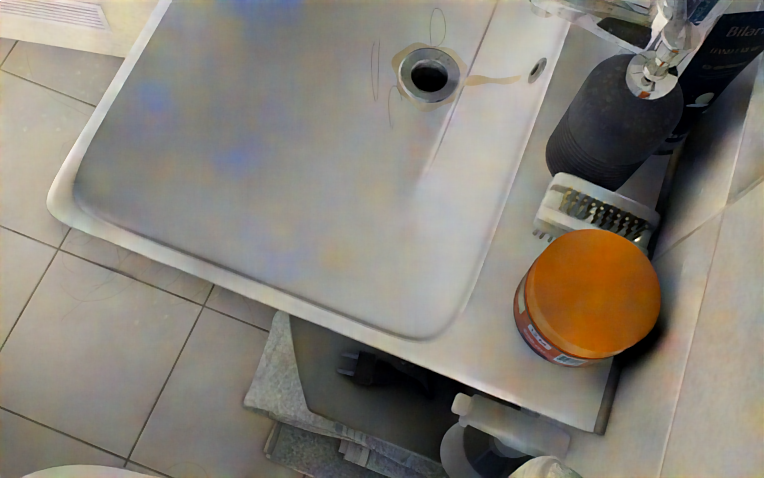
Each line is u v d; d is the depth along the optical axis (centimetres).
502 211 62.2
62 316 144.4
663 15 56.9
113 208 63.2
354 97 76.4
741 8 64.2
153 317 145.6
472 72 76.7
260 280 60.6
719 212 51.3
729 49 52.7
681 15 48.6
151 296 146.9
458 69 78.5
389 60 78.4
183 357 143.5
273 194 70.2
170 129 69.2
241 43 74.2
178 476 136.5
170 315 146.0
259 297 58.4
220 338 145.2
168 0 66.5
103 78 161.6
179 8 67.7
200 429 139.5
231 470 137.5
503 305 59.6
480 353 58.1
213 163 70.7
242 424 140.3
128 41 155.7
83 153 61.2
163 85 68.1
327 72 76.8
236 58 73.8
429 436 83.3
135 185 66.1
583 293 52.8
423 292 65.6
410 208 71.3
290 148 73.3
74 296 145.8
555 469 43.1
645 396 51.3
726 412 39.3
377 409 83.8
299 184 71.4
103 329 144.2
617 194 59.1
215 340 145.0
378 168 73.6
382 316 62.5
